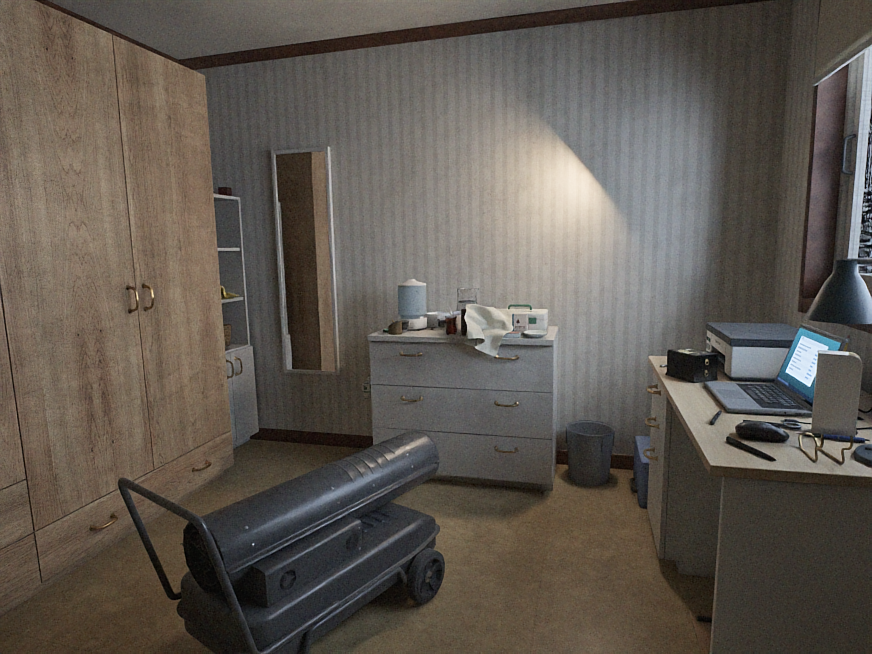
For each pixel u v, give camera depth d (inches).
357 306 125.82
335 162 122.06
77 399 78.67
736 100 100.11
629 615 69.57
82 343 79.29
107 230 83.07
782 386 65.33
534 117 109.74
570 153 108.99
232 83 125.72
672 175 104.77
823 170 84.88
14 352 69.65
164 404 95.32
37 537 73.05
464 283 118.51
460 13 104.84
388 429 110.05
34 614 71.65
